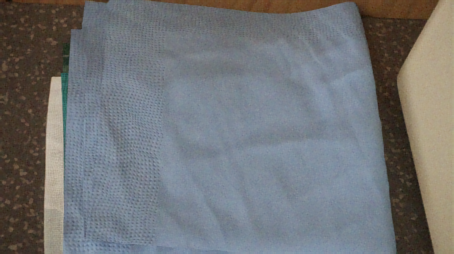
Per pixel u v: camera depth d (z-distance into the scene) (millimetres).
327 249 357
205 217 356
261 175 371
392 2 476
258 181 369
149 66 391
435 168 380
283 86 396
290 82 398
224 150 374
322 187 373
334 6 432
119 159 363
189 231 351
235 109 385
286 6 470
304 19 430
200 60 398
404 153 410
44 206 366
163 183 361
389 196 375
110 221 347
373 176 375
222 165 370
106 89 380
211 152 372
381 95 424
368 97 393
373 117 389
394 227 390
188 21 418
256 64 402
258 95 391
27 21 410
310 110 391
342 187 373
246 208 362
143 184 359
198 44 406
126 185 358
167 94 383
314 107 392
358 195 370
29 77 395
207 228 353
